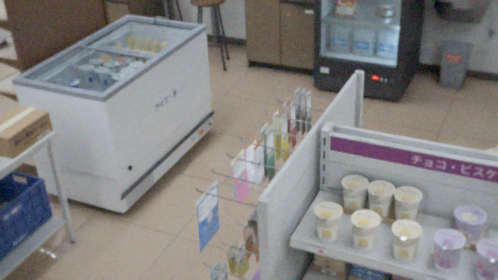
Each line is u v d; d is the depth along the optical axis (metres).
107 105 3.579
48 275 3.569
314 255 2.127
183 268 3.575
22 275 3.577
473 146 4.570
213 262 3.609
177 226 3.905
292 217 1.980
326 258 2.115
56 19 4.133
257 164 2.141
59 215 4.050
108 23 4.603
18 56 3.883
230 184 4.275
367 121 4.946
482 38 5.342
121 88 3.670
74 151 3.852
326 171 2.087
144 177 4.066
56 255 3.714
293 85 5.550
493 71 5.435
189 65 4.339
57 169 3.542
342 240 1.903
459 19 5.144
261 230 1.753
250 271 3.533
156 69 3.971
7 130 3.217
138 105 3.862
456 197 1.927
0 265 3.384
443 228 1.930
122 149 3.793
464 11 5.004
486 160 1.881
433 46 5.554
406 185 1.982
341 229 1.947
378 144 1.951
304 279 2.125
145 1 6.264
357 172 2.037
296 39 5.541
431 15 5.432
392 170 1.978
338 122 2.263
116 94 3.637
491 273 1.706
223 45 6.409
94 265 3.626
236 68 5.909
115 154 3.739
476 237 1.848
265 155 2.271
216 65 5.986
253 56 5.811
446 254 1.735
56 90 3.664
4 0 3.708
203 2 5.563
